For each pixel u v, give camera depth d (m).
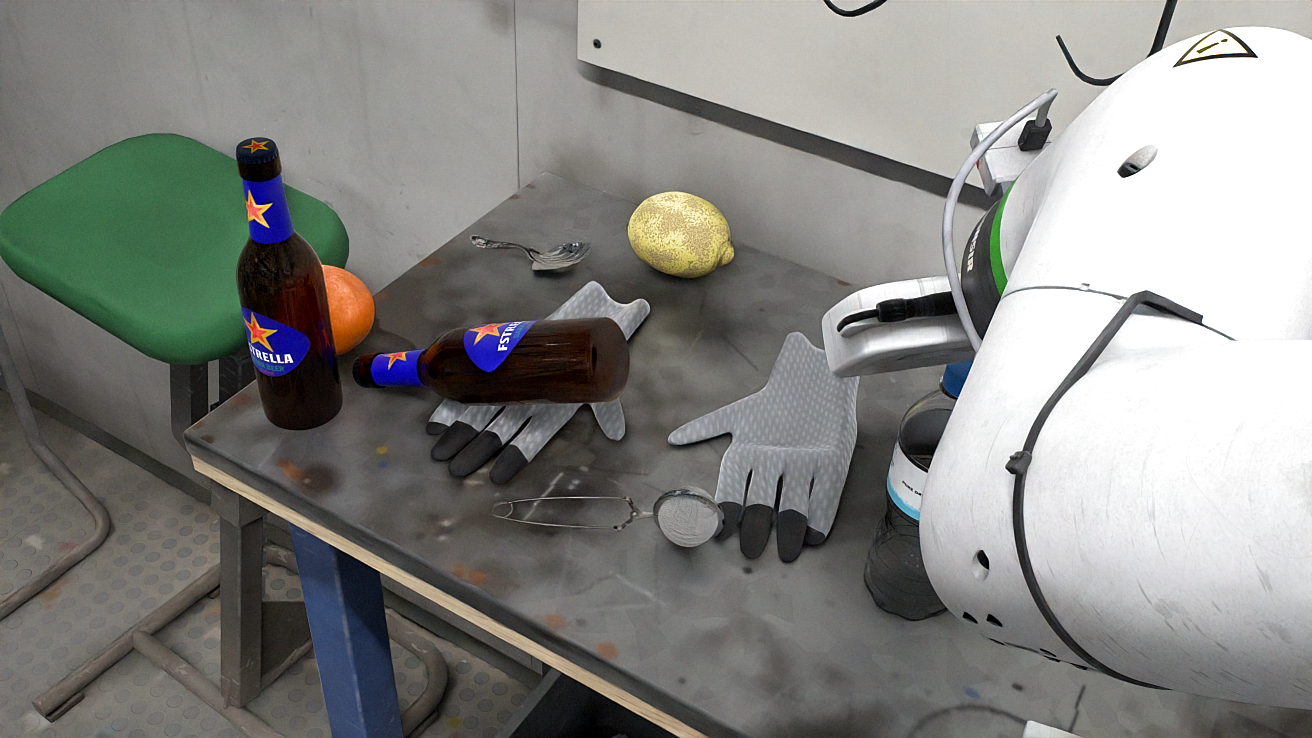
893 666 0.786
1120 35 0.854
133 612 1.889
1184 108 0.417
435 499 0.882
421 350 0.935
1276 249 0.401
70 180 1.356
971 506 0.402
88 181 1.359
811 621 0.811
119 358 1.957
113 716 1.747
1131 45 0.853
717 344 1.033
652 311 1.065
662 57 1.069
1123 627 0.340
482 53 1.203
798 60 0.999
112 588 1.923
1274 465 0.286
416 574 0.850
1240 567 0.292
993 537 0.389
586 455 0.923
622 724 1.558
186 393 1.407
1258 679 0.309
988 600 0.407
